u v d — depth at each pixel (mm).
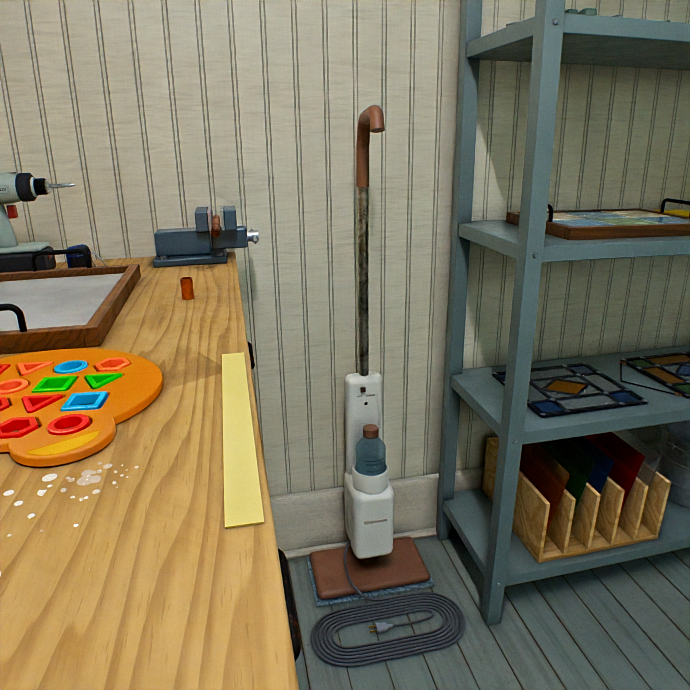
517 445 1128
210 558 312
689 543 1365
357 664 1196
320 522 1520
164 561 310
